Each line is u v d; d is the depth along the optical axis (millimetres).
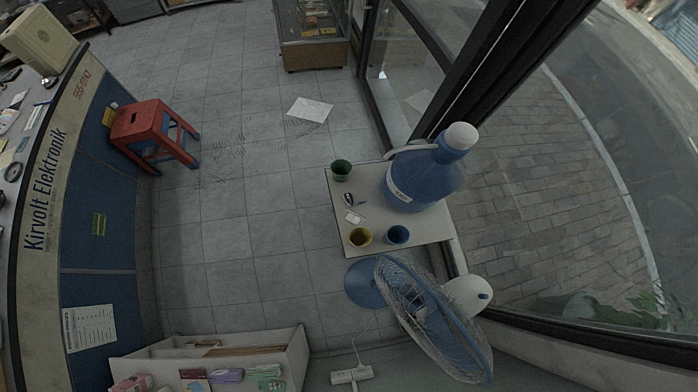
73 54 812
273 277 1379
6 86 730
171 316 1238
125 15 2071
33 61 626
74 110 863
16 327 430
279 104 1809
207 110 1758
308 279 1390
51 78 707
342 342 1272
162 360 710
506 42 572
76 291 743
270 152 1658
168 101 1777
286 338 1192
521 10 475
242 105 1789
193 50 2021
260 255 1419
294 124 1750
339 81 1931
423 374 801
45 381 448
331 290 1377
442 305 355
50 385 456
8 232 508
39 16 568
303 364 976
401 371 866
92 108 985
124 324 942
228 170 1593
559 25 415
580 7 349
